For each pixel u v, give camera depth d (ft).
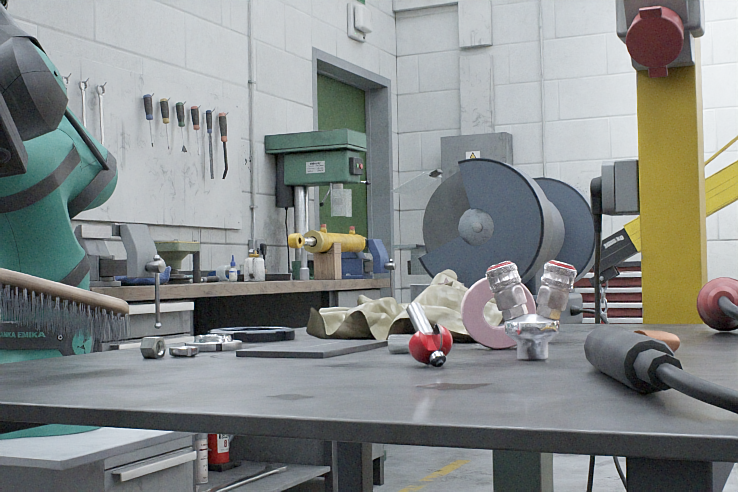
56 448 3.702
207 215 14.527
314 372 2.494
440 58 20.938
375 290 14.169
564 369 2.443
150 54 13.493
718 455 1.438
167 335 10.099
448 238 5.474
